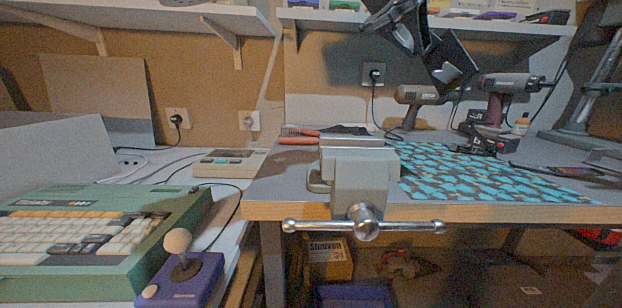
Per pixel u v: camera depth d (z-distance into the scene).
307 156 0.519
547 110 0.884
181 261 0.292
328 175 0.245
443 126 0.893
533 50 0.738
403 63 0.790
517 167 0.499
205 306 0.285
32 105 0.816
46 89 0.796
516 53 0.793
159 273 0.297
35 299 0.275
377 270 0.989
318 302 0.833
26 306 0.275
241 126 0.845
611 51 0.677
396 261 0.917
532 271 0.791
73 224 0.341
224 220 0.453
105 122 0.794
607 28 0.687
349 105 0.843
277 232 0.384
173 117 0.795
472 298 0.848
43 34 0.728
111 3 0.476
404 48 0.352
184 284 0.283
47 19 0.586
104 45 0.738
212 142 0.902
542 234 1.189
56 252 0.289
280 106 0.855
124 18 0.584
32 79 0.781
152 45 0.754
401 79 0.812
